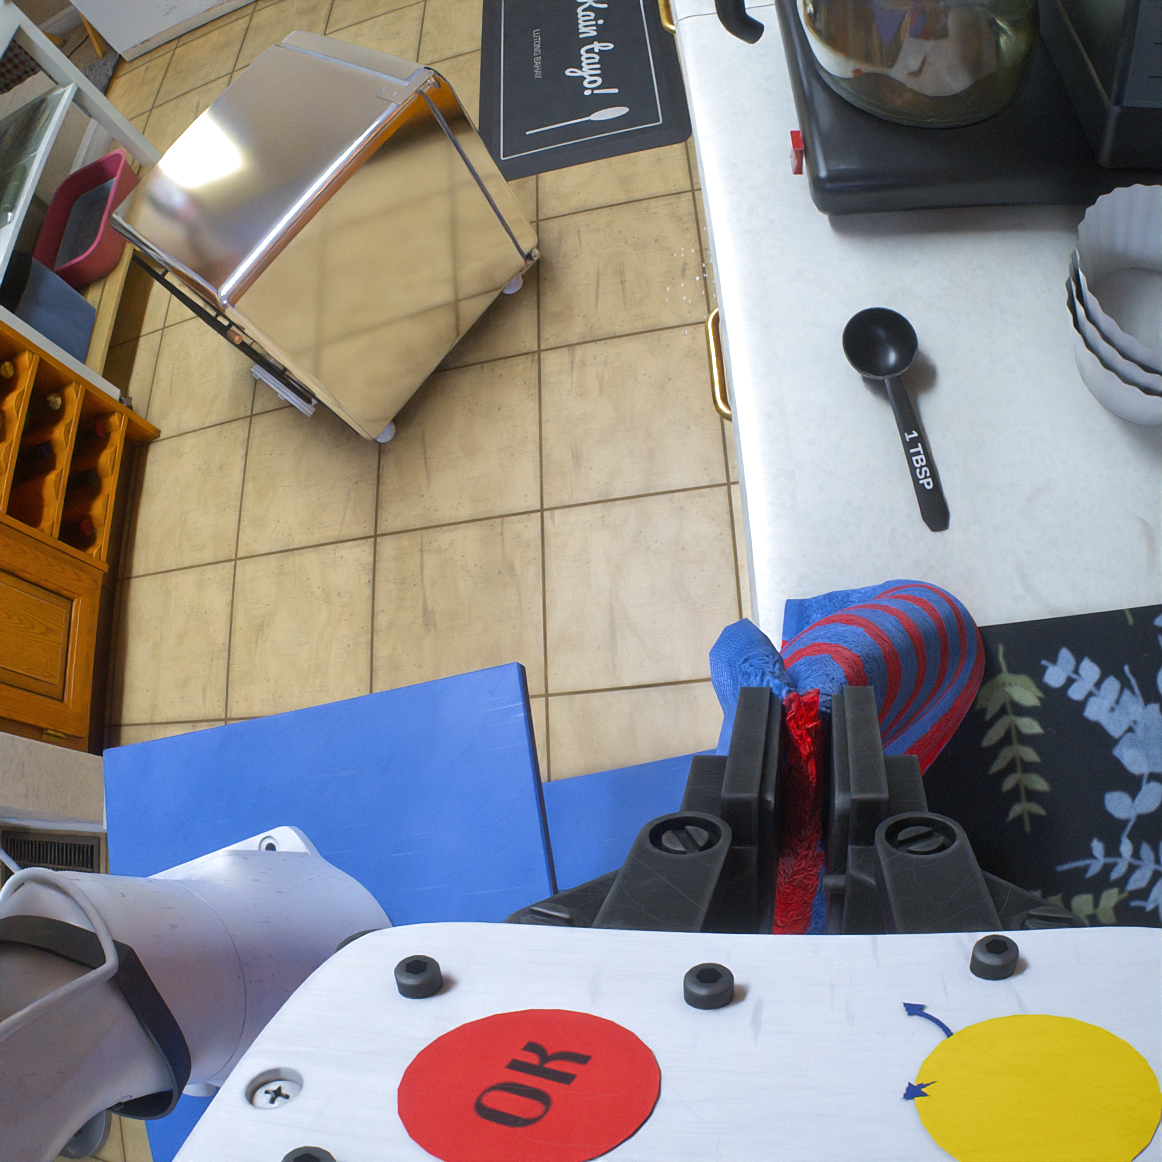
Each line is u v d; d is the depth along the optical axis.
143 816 0.606
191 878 0.468
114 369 1.983
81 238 1.960
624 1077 0.066
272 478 1.734
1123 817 0.381
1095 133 0.416
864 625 0.243
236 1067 0.072
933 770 0.415
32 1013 0.261
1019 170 0.448
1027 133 0.451
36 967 0.315
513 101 1.850
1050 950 0.076
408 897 0.537
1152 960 0.071
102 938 0.324
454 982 0.082
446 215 1.419
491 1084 0.066
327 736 0.582
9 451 1.428
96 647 1.702
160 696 1.670
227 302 1.202
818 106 0.493
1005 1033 0.065
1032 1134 0.053
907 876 0.104
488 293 1.617
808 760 0.147
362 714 0.579
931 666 0.300
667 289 1.607
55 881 0.342
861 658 0.204
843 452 0.476
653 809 1.347
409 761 0.562
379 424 1.607
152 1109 0.362
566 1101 0.064
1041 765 0.400
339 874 0.545
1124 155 0.412
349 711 0.583
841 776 0.127
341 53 1.303
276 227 1.204
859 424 0.478
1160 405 0.390
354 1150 0.060
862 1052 0.066
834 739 0.138
